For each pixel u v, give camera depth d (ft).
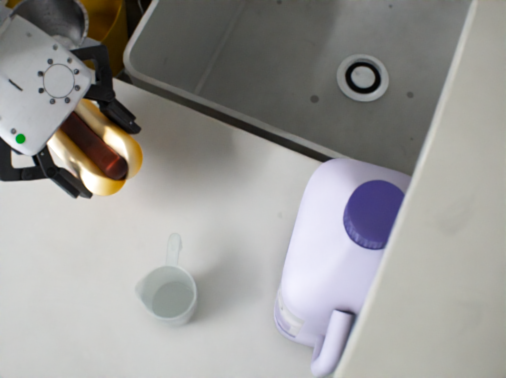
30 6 5.327
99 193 2.163
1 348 2.355
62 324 2.390
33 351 2.356
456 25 4.192
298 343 2.383
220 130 2.630
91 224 2.508
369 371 0.922
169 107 2.658
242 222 2.519
